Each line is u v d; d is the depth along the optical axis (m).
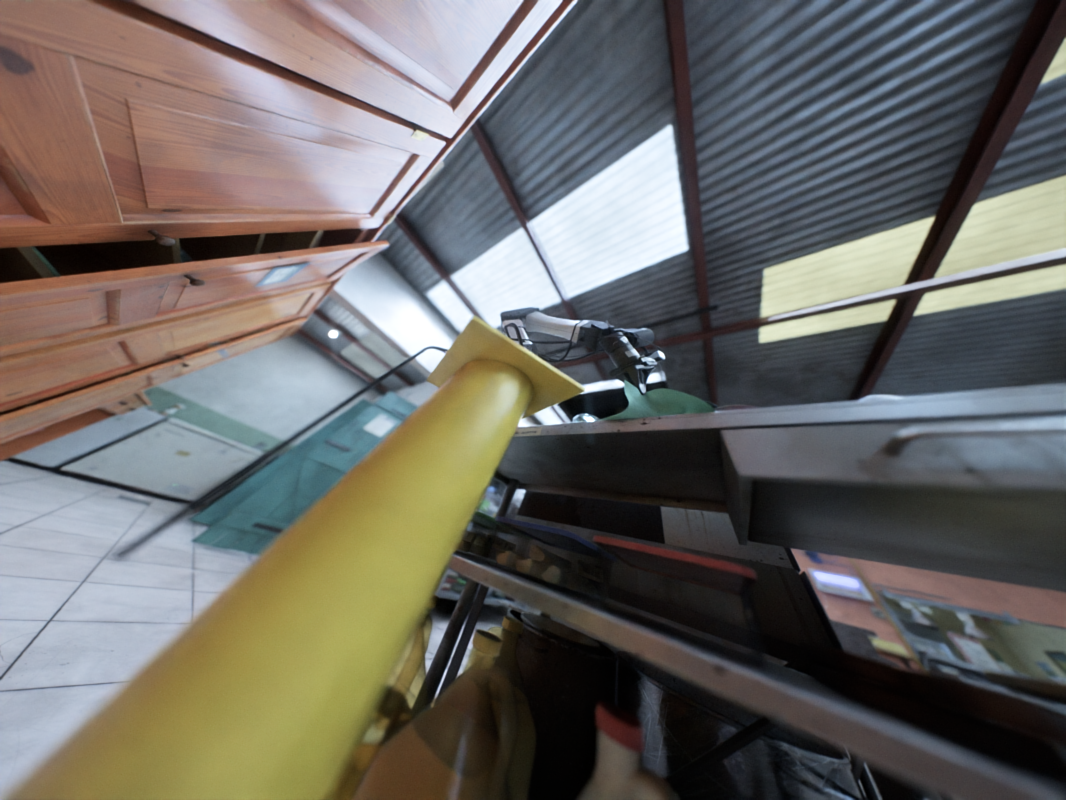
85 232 0.486
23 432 1.184
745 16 0.986
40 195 0.398
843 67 1.015
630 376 0.503
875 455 0.231
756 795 0.348
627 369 0.504
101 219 0.479
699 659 0.185
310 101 0.475
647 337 0.552
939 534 0.270
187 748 0.107
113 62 0.313
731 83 1.123
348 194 0.794
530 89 1.319
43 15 0.262
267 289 1.081
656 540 0.619
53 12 0.263
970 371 1.744
